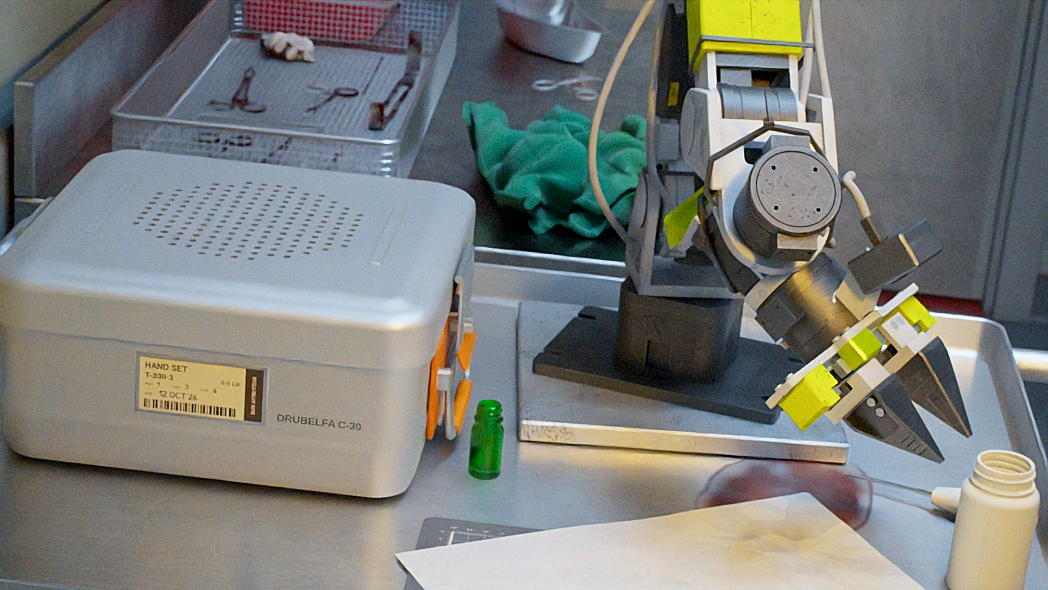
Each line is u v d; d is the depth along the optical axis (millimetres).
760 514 1404
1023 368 1642
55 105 1863
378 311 1328
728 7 1392
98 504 1342
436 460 1442
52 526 1310
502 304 1717
